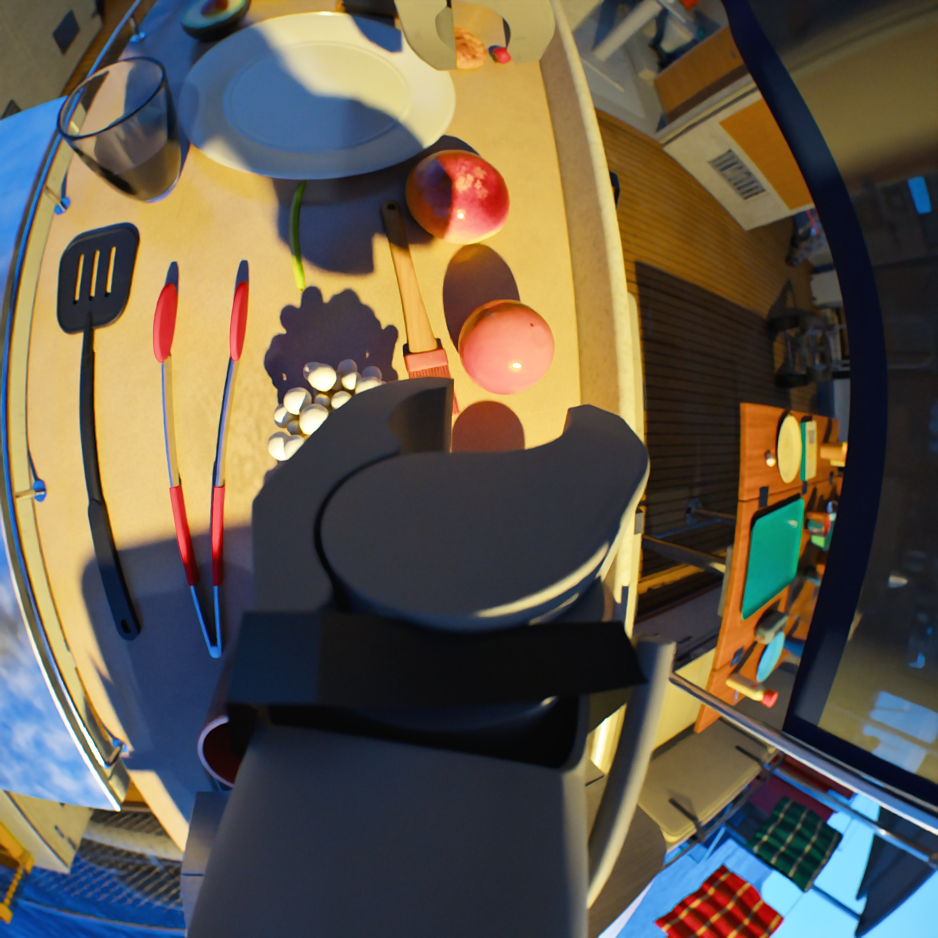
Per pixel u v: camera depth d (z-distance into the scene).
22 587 0.192
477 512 0.066
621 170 1.450
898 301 0.123
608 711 0.065
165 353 0.217
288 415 0.225
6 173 0.112
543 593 0.052
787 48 0.084
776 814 0.813
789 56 0.087
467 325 0.273
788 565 0.969
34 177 0.134
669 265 1.608
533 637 0.054
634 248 1.508
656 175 1.547
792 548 0.968
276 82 0.209
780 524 0.900
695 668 1.267
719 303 1.795
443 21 0.111
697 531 1.852
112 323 0.203
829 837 0.596
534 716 0.053
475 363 0.274
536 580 0.054
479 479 0.074
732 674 0.894
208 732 0.184
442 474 0.074
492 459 0.080
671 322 1.632
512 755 0.074
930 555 0.103
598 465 0.082
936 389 0.109
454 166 0.243
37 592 0.214
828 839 0.589
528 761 0.080
